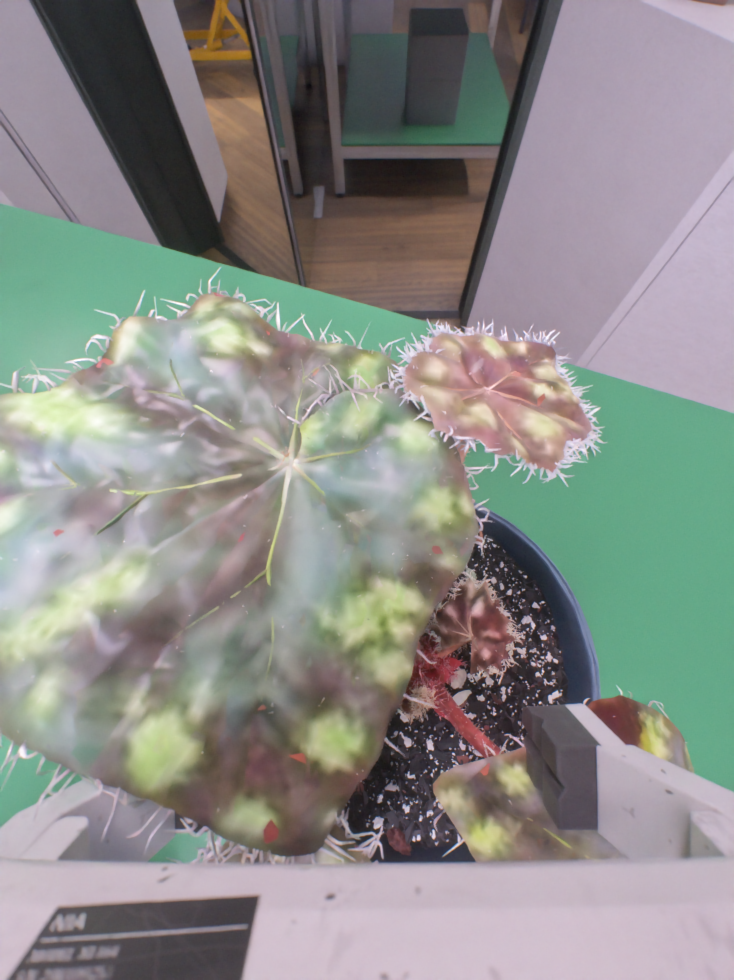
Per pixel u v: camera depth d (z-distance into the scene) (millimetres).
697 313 700
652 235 645
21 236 387
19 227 393
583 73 632
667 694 206
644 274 688
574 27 614
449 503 75
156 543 67
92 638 63
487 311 1148
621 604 226
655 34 526
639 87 571
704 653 214
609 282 754
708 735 198
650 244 655
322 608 65
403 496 71
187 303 340
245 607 65
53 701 59
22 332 328
